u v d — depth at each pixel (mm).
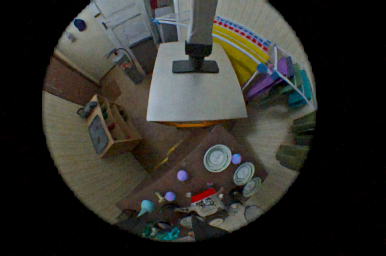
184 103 271
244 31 327
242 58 350
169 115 263
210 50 178
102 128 511
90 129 540
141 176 694
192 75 303
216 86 281
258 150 328
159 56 356
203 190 188
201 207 129
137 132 1015
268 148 265
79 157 274
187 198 181
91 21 450
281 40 200
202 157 230
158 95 288
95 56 1014
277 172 125
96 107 612
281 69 196
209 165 209
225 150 217
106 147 483
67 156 181
